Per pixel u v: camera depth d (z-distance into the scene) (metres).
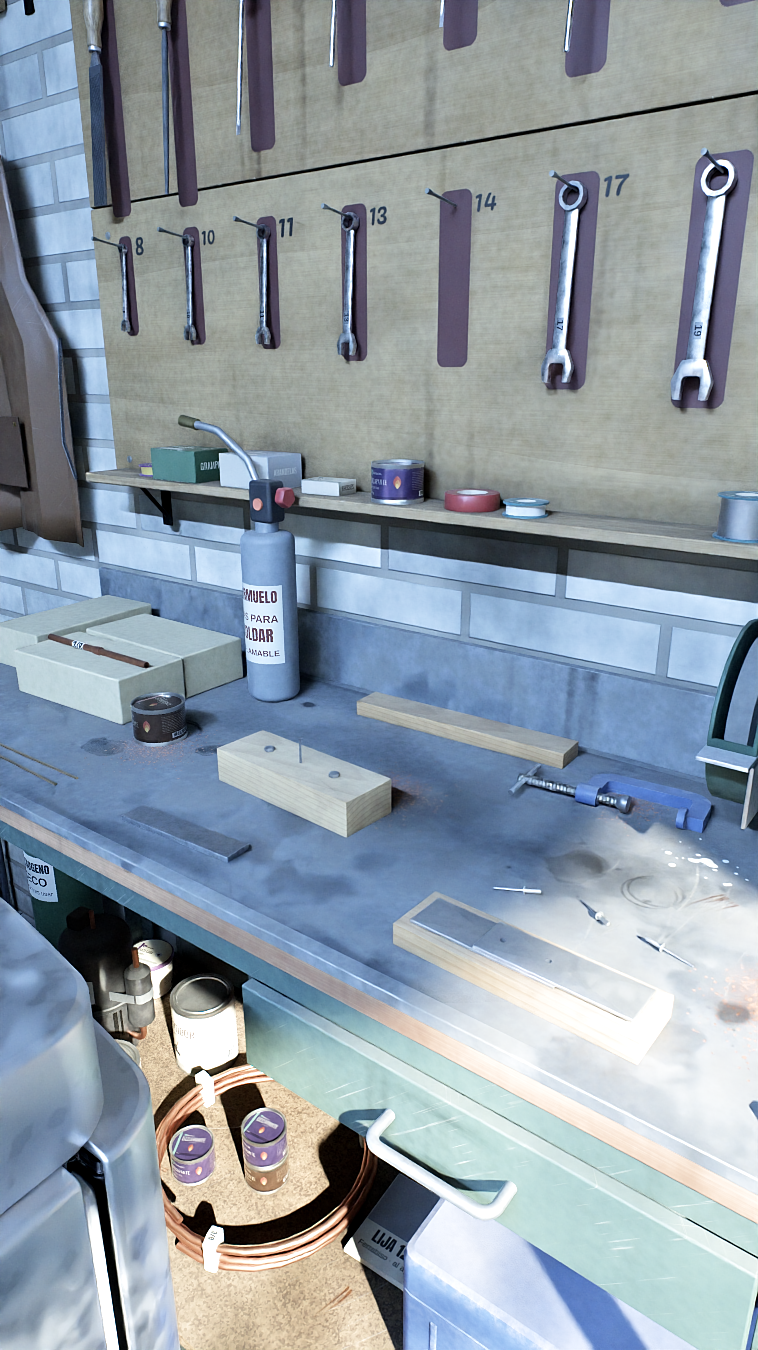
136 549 1.553
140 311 1.357
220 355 1.280
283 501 1.124
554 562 1.064
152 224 1.292
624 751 1.046
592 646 1.064
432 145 0.995
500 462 1.052
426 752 1.064
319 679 1.314
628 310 0.914
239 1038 1.575
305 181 1.111
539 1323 0.912
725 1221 0.543
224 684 1.294
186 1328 1.100
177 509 1.457
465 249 1.005
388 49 0.996
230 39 1.122
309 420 1.212
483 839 0.867
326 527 1.270
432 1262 0.974
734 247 0.839
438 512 1.026
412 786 0.977
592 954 0.697
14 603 1.855
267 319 1.209
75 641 1.252
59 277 1.479
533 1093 0.593
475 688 1.154
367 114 1.034
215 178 1.197
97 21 1.220
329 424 1.193
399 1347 1.078
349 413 1.168
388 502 1.074
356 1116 0.729
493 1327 0.924
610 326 0.930
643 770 1.014
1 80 1.434
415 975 0.673
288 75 1.084
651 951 0.700
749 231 0.828
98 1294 0.559
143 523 1.521
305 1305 1.126
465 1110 0.648
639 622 1.019
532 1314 0.920
